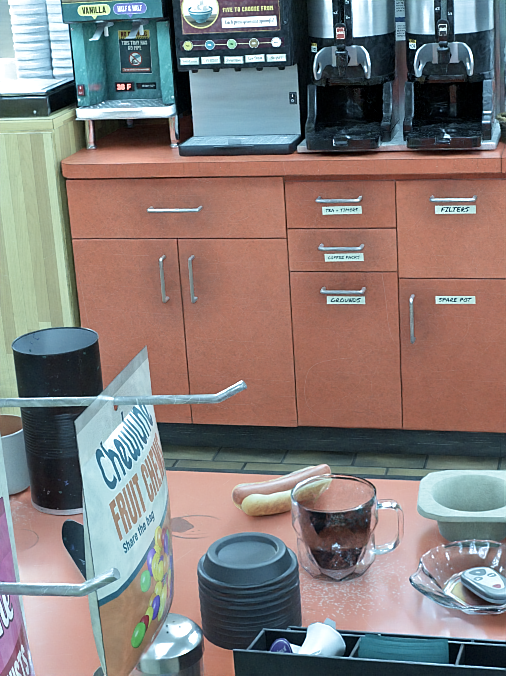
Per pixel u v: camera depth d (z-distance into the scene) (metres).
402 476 3.691
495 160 3.412
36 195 3.765
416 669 1.016
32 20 3.923
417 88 3.654
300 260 3.644
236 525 1.529
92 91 3.825
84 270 3.805
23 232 3.811
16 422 1.677
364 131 3.607
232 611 1.263
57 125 3.734
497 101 3.730
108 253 3.770
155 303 3.786
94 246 3.774
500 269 3.522
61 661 1.276
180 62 3.652
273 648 1.115
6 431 1.687
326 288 3.652
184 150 3.676
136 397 0.773
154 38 3.836
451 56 3.484
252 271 3.687
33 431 1.558
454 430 3.718
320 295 3.663
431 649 1.045
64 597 1.394
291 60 3.585
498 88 3.718
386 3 3.551
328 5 3.529
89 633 1.323
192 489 1.629
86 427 0.733
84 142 3.936
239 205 3.634
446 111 3.741
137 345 3.841
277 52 3.581
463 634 1.277
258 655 1.045
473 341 3.603
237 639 1.273
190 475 1.668
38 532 1.543
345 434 3.865
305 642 1.104
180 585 1.404
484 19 3.492
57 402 0.785
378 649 1.055
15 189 3.774
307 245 3.626
